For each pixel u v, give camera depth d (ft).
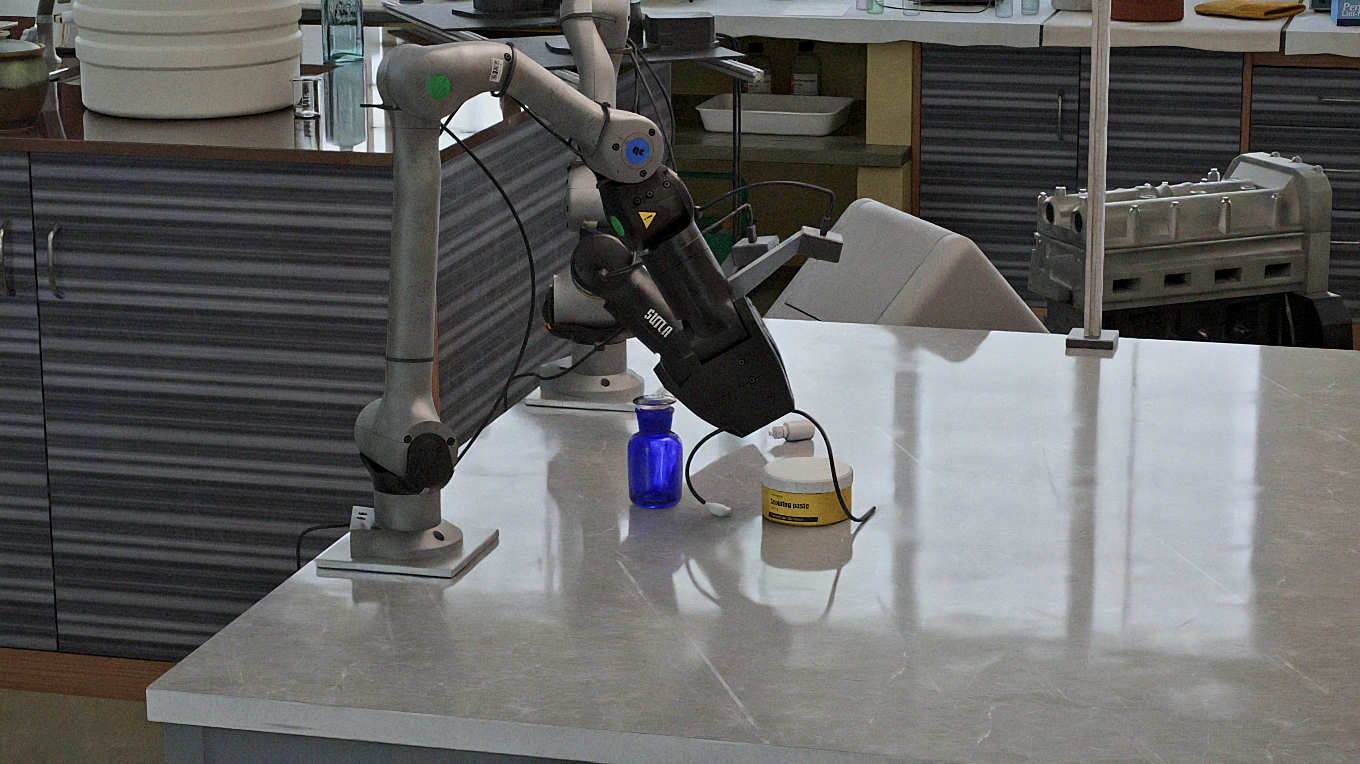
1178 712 8.219
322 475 15.046
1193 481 10.451
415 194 9.365
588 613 9.076
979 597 9.207
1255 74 22.715
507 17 18.746
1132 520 9.997
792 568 9.502
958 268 13.191
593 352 11.514
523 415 11.381
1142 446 10.904
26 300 15.246
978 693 8.374
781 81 25.950
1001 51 23.174
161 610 15.464
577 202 10.936
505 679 8.506
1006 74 23.205
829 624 8.964
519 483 10.470
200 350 15.059
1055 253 17.933
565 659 8.669
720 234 24.997
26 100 15.094
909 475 10.544
